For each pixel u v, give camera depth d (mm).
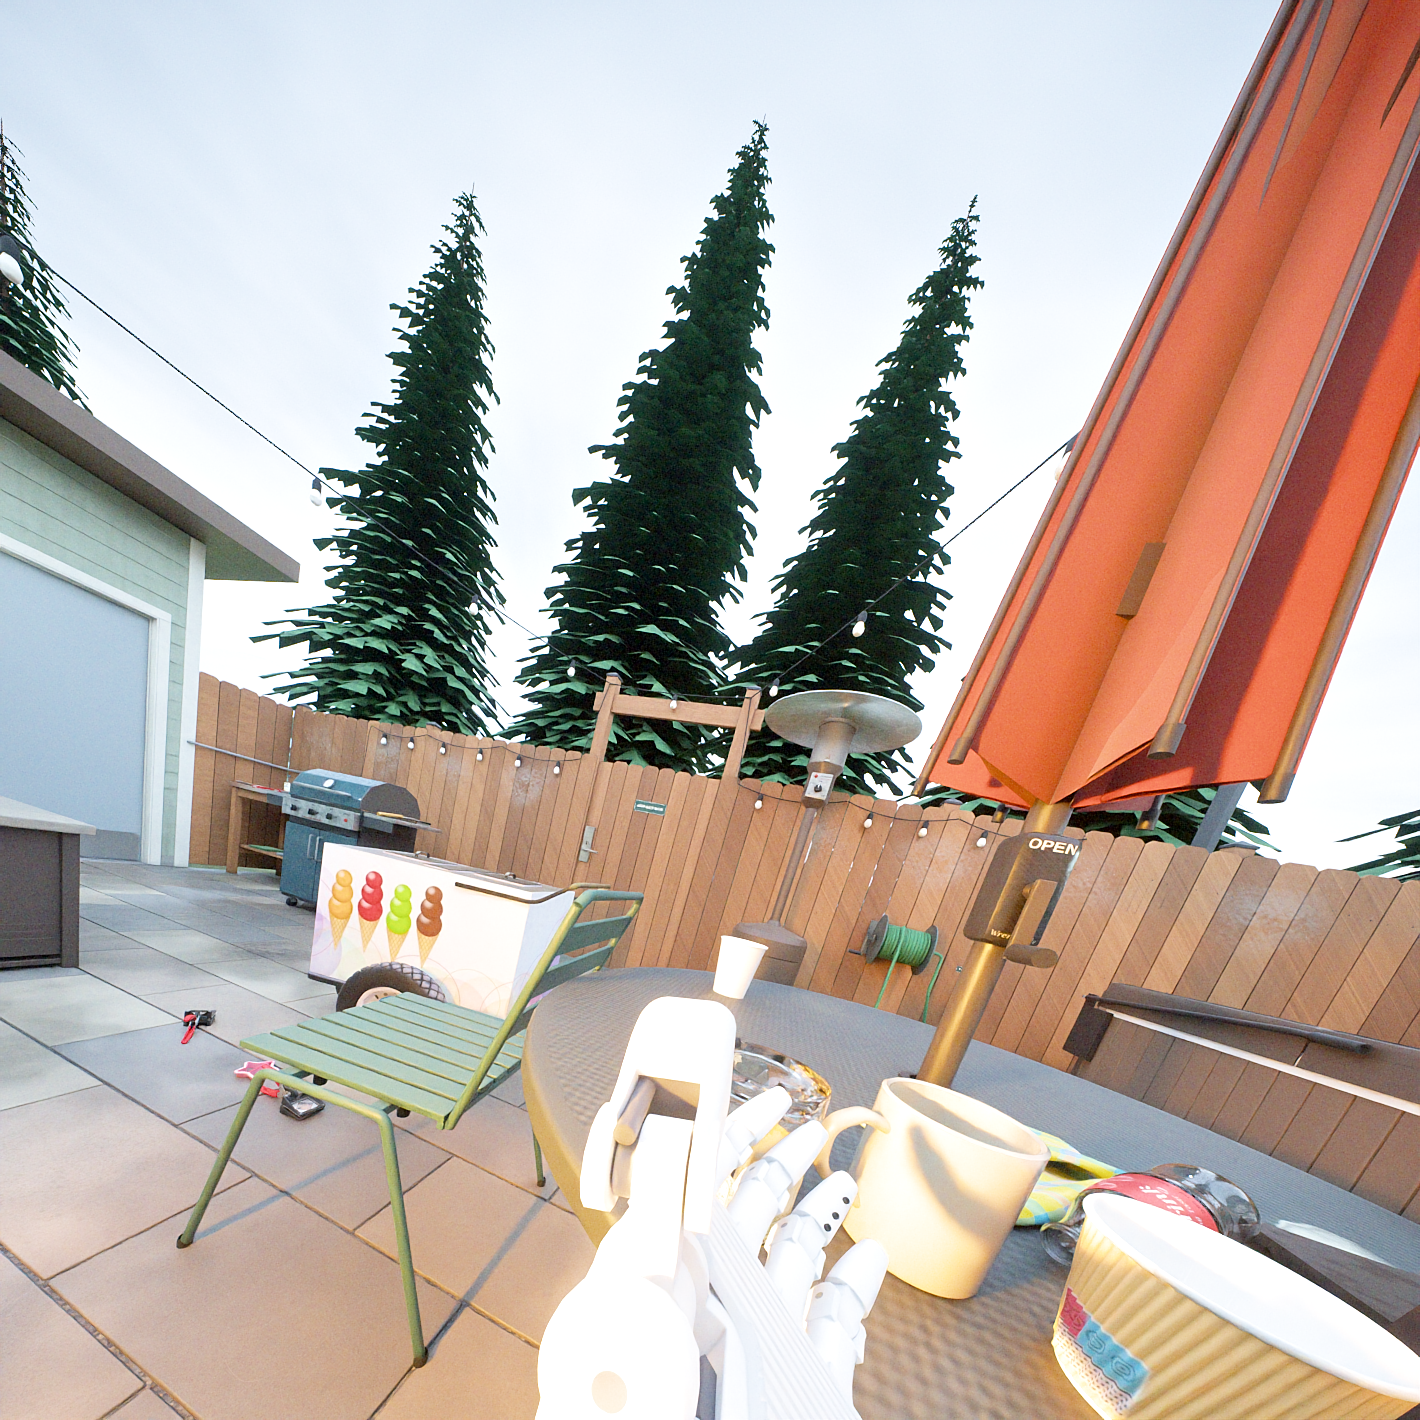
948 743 585
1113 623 455
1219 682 419
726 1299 67
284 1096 1203
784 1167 160
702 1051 72
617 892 738
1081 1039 2246
